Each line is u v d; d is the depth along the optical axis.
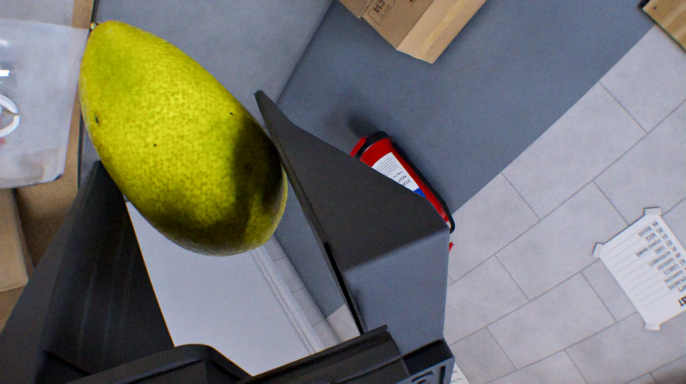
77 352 0.070
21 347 0.061
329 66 1.510
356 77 1.424
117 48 0.093
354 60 1.415
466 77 1.121
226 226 0.105
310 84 1.606
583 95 0.894
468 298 1.258
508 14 0.985
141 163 0.094
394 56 1.288
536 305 1.088
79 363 0.069
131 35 0.097
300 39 1.519
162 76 0.095
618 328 0.913
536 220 1.051
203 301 1.615
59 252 0.080
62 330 0.068
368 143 1.244
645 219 0.830
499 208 1.128
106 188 0.107
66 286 0.075
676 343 0.795
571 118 0.929
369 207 0.069
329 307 1.787
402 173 1.195
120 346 0.087
